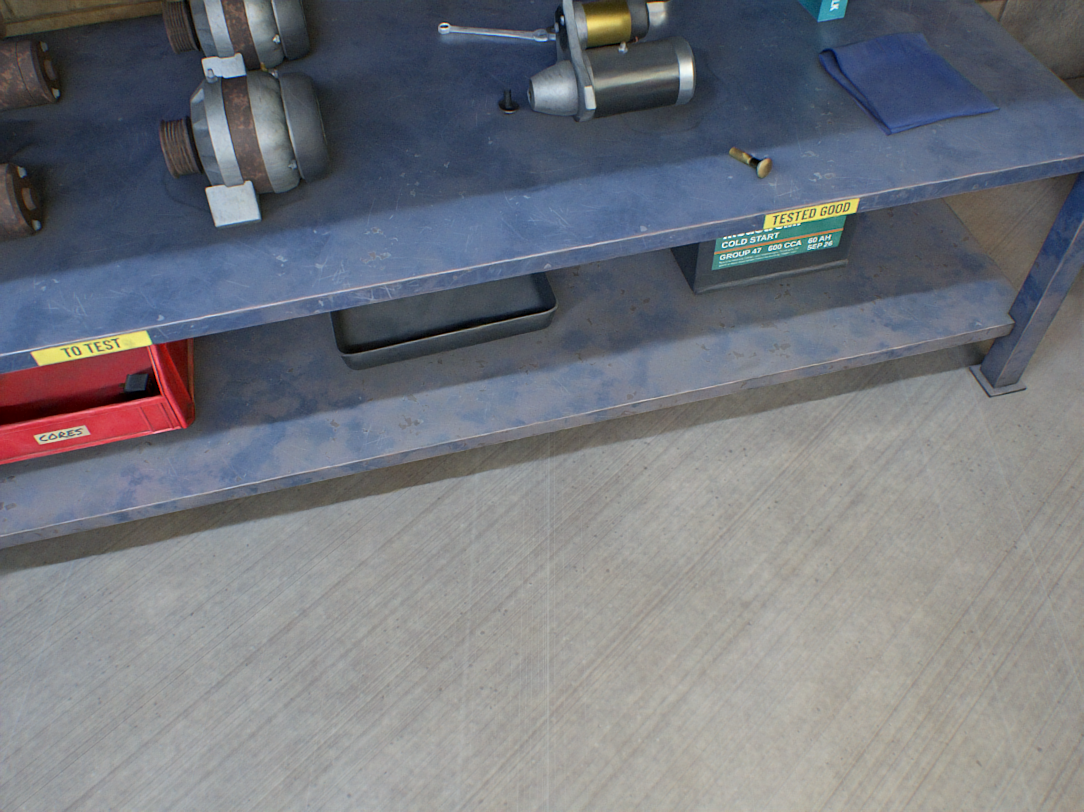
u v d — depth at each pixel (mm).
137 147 1107
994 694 1084
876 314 1298
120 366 1257
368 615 1164
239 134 951
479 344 1277
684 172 1055
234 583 1195
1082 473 1275
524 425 1189
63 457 1171
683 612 1158
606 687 1099
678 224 999
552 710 1083
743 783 1027
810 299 1319
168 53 1238
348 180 1058
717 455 1307
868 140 1086
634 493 1270
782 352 1257
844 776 1029
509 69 1195
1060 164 1064
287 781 1038
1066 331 1441
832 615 1151
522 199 1031
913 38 1182
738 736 1060
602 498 1266
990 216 1614
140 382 1201
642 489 1274
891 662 1111
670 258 1378
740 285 1332
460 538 1231
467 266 964
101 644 1146
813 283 1339
